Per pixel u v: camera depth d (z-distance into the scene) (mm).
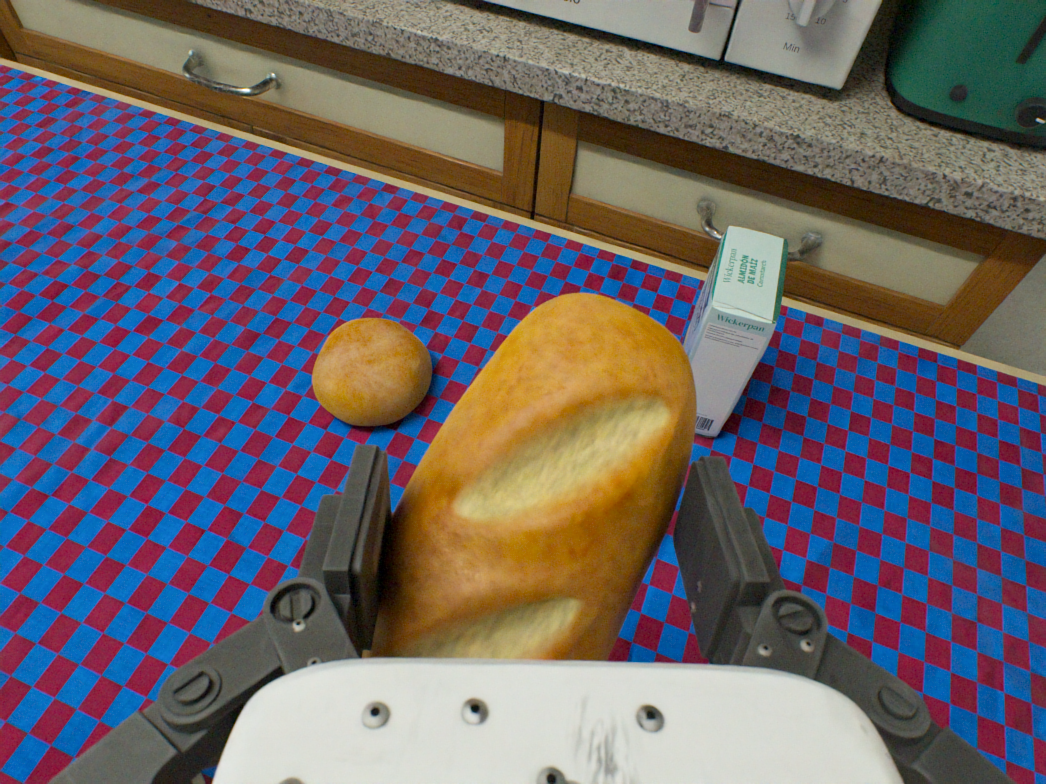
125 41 900
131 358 560
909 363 597
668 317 615
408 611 163
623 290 632
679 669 110
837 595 473
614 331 174
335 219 668
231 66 861
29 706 409
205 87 833
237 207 671
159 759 116
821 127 630
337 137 873
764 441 543
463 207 688
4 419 521
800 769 99
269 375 557
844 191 669
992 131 618
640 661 441
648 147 715
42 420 522
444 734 100
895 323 759
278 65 831
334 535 144
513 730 100
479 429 170
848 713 106
